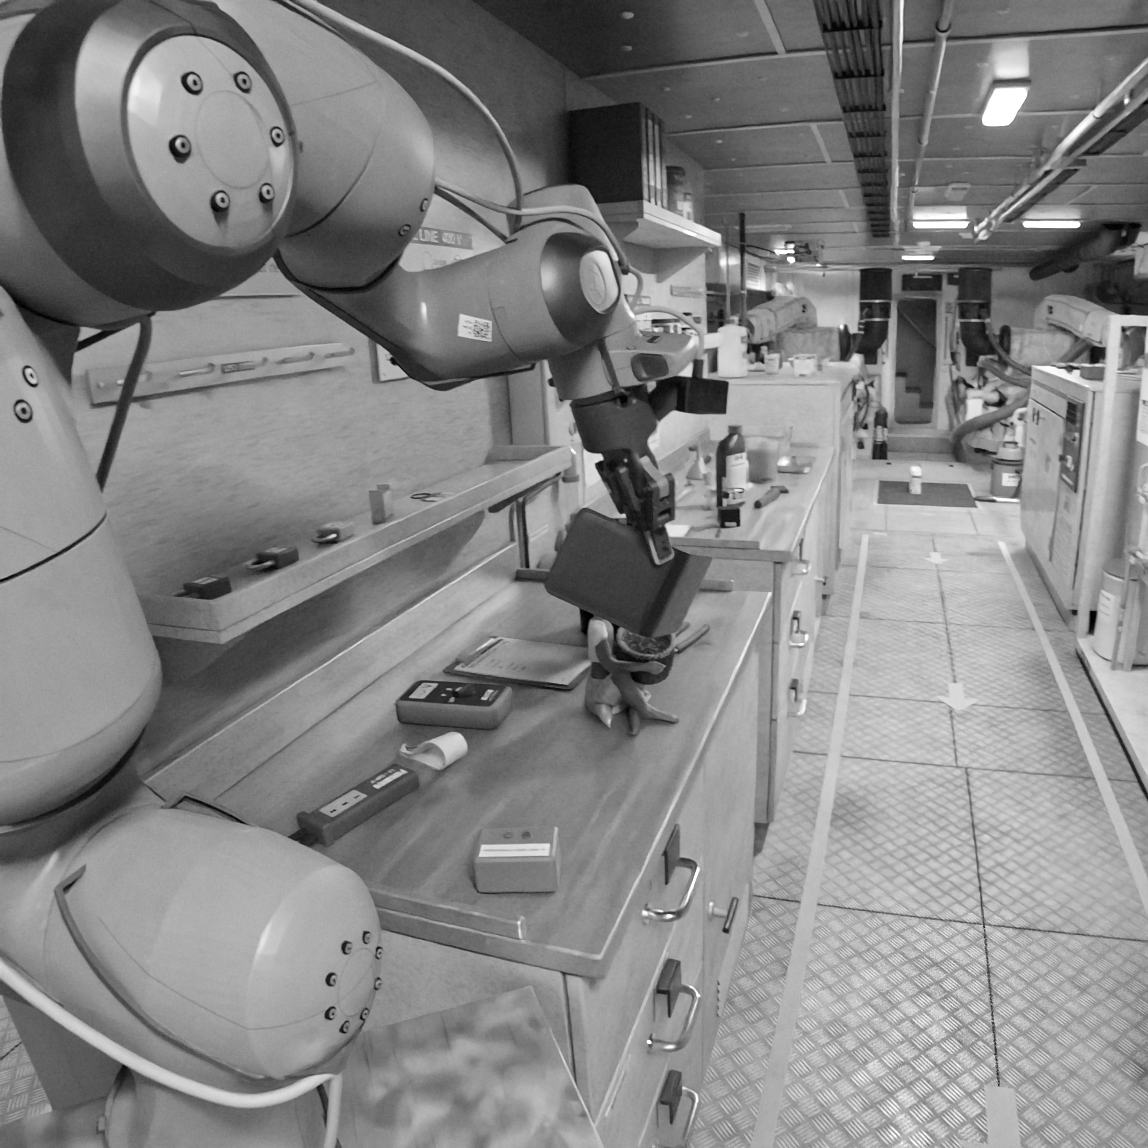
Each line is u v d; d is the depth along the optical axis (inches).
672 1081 44.79
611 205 76.01
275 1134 14.74
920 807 97.50
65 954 12.14
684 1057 50.29
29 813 11.78
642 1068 39.69
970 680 130.55
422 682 48.84
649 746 43.49
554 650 56.06
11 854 12.14
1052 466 161.10
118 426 13.68
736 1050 64.91
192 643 35.33
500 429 69.63
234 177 9.77
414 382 56.34
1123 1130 54.22
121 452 33.70
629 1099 37.62
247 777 41.35
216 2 11.77
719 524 90.73
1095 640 128.78
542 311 23.42
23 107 8.38
